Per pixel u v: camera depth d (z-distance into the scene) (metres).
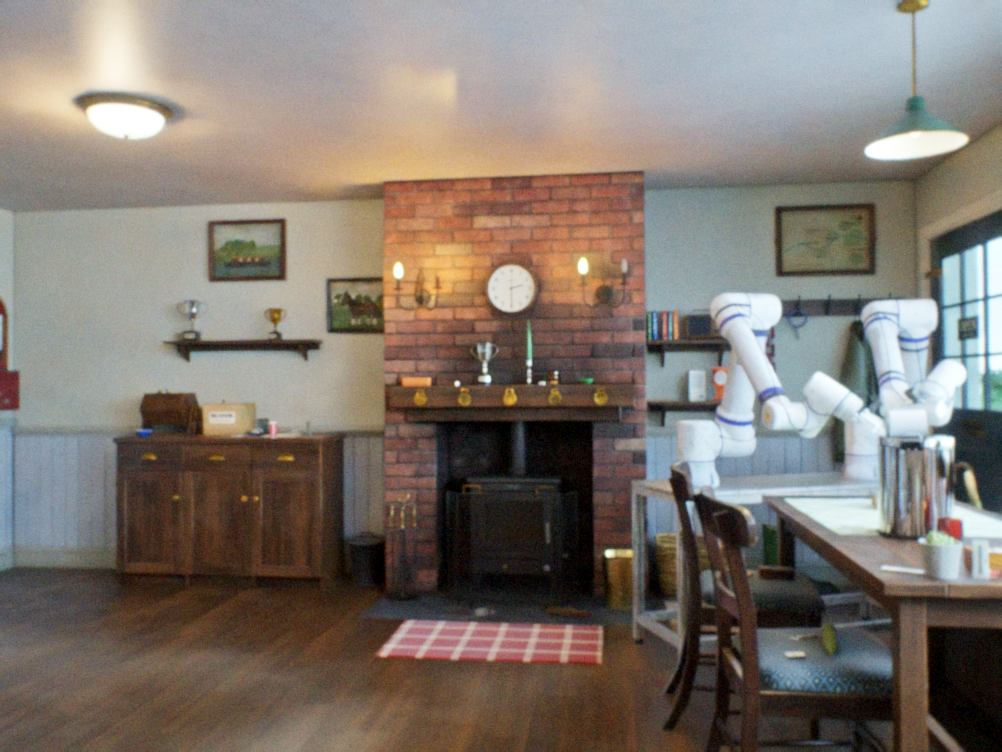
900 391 3.242
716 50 2.976
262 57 3.011
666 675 3.424
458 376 4.770
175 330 5.471
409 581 4.670
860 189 4.932
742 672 2.095
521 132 3.931
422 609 4.410
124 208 5.530
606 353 4.663
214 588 4.948
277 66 3.097
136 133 3.543
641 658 3.637
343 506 5.275
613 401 4.505
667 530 5.047
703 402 4.835
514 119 3.737
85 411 5.545
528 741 2.801
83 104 3.432
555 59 3.049
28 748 2.774
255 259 5.393
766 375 3.218
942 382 3.080
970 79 3.280
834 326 4.940
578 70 3.157
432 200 4.806
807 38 2.878
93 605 4.582
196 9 2.624
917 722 1.930
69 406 5.560
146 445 5.007
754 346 3.313
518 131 3.915
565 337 4.695
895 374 3.318
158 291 5.491
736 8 2.643
